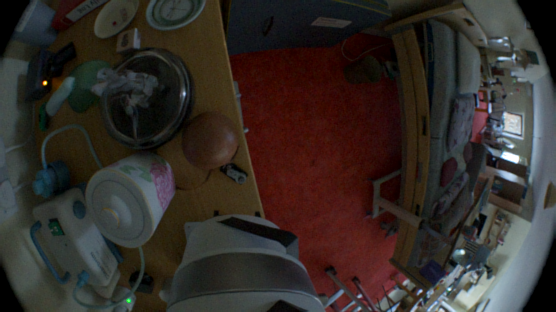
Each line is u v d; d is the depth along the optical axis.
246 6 0.476
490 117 2.811
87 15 0.127
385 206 1.311
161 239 0.268
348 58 1.192
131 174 0.148
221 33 0.226
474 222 0.738
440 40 0.575
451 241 0.677
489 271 0.837
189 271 0.062
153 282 0.274
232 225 0.104
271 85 1.096
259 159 1.180
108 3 0.130
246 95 1.070
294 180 1.280
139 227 0.151
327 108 1.231
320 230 1.454
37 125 0.133
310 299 0.057
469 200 1.322
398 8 0.678
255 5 0.480
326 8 0.544
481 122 2.641
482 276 1.424
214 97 0.247
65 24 0.095
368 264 1.838
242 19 0.568
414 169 1.061
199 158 0.194
